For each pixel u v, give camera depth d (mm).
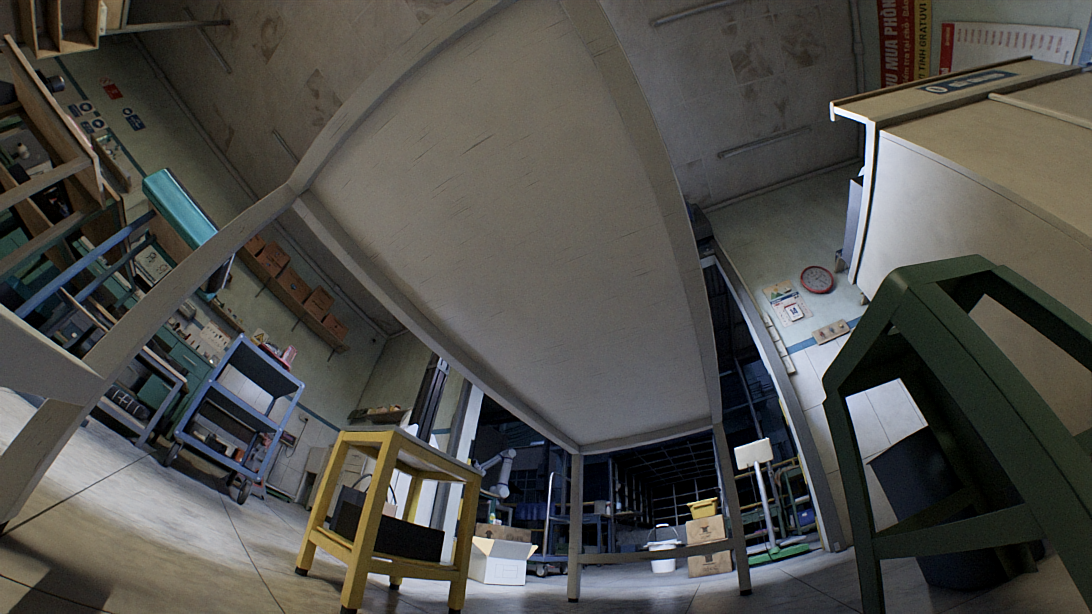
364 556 397
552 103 409
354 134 430
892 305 214
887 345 317
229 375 2149
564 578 1596
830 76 1687
